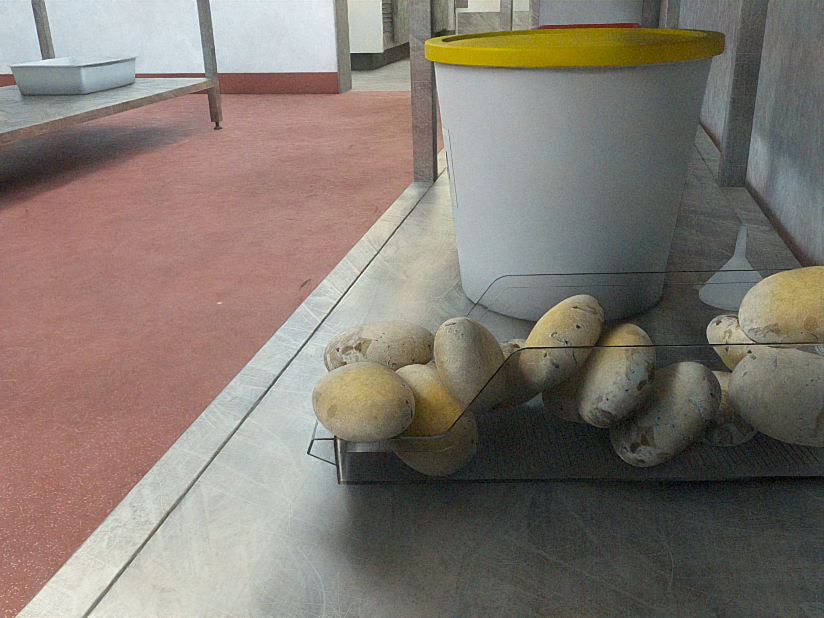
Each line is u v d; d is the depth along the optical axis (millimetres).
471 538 504
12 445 1021
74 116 2369
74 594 469
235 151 2850
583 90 704
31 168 2666
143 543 511
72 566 492
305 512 535
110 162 2725
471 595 458
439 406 553
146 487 567
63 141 3144
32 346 1308
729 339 593
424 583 468
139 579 479
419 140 1404
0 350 1297
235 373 1193
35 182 2463
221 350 1271
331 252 1726
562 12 3956
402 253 1047
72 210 2130
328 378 543
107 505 894
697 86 751
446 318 838
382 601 455
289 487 562
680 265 971
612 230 768
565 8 3947
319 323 837
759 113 1468
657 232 797
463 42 839
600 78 699
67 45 4552
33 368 1230
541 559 484
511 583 466
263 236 1854
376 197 2167
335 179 2386
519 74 713
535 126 728
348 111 3692
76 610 457
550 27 3463
